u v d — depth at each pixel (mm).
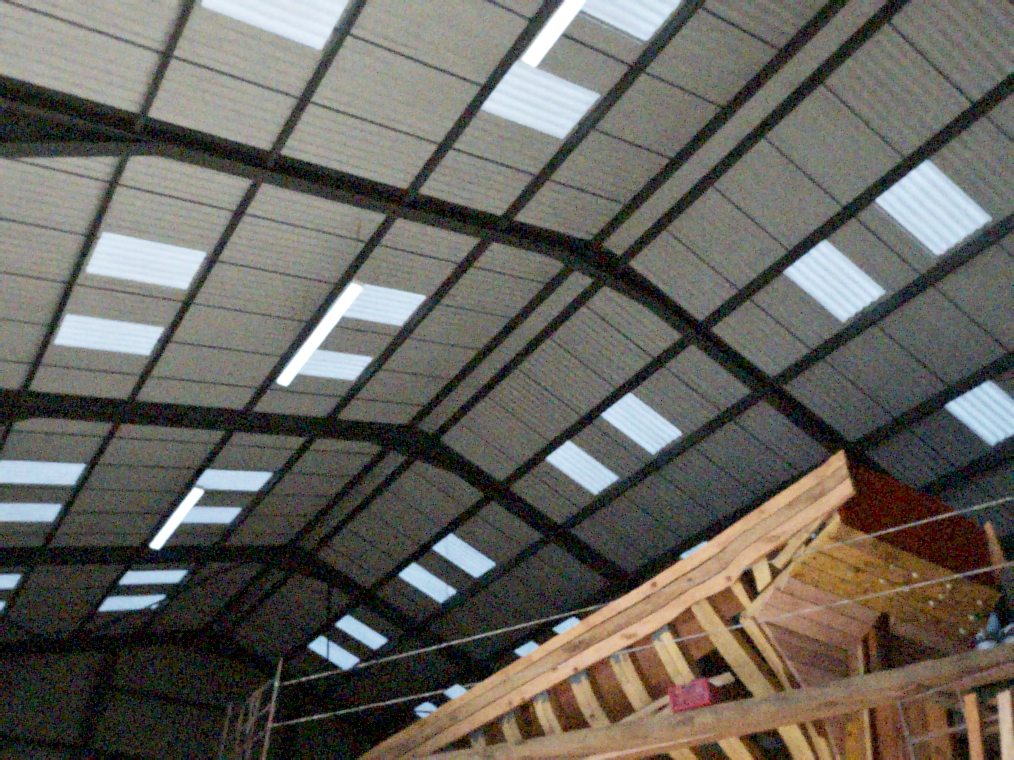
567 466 17967
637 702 9787
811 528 9066
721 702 8547
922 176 12478
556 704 10225
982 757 7088
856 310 14083
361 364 15782
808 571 8971
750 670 9557
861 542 9037
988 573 10026
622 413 16706
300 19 9609
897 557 9276
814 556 8917
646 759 9911
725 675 9508
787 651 9159
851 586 9239
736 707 8263
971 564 9903
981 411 14637
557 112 11672
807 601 9128
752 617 9063
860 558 9113
